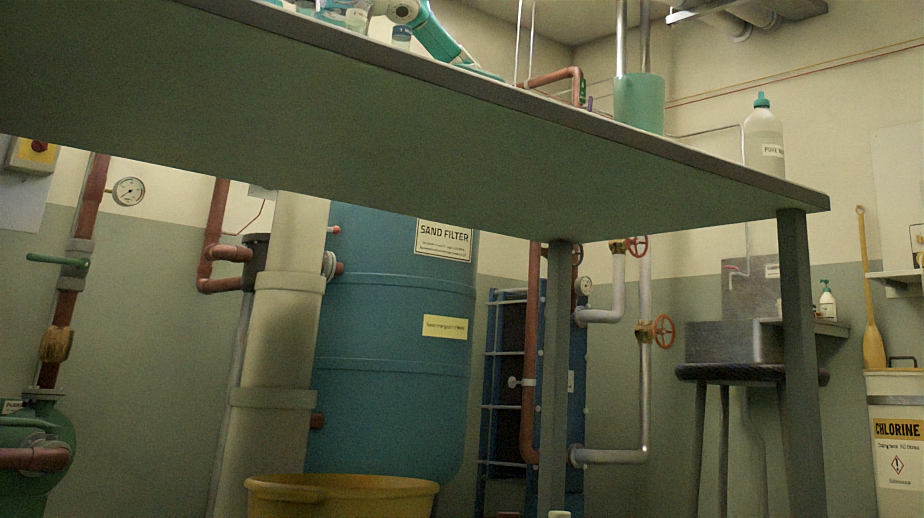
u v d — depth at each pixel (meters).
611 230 1.909
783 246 1.627
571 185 1.548
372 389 3.076
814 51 4.155
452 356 3.274
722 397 1.992
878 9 3.985
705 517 3.822
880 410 2.983
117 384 3.213
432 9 4.692
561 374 1.932
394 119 1.233
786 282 1.601
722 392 1.995
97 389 3.166
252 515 1.162
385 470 3.003
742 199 1.596
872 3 4.016
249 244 3.052
